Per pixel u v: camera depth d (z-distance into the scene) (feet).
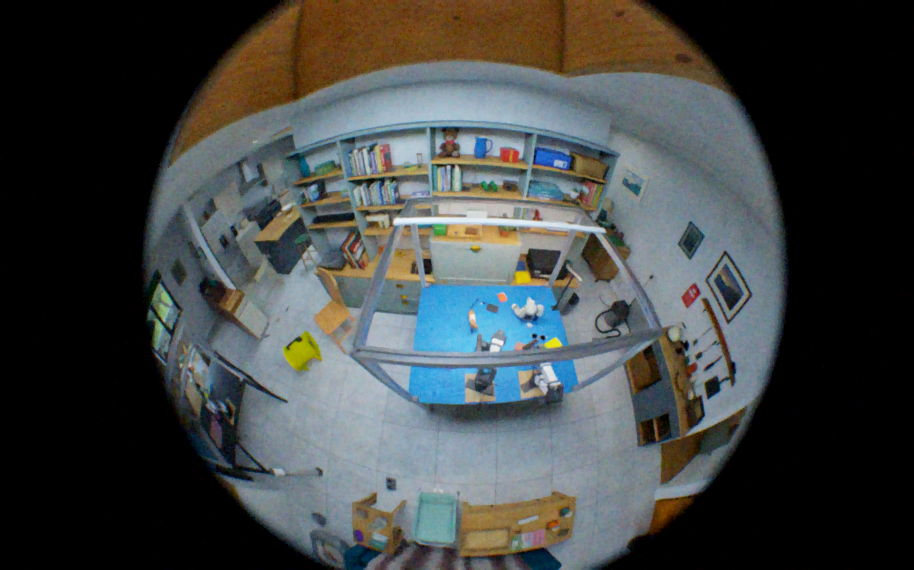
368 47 1.438
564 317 8.606
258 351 6.022
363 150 4.413
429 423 5.484
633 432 4.304
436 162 4.675
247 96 0.719
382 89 3.735
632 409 5.063
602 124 4.006
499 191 5.486
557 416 5.535
